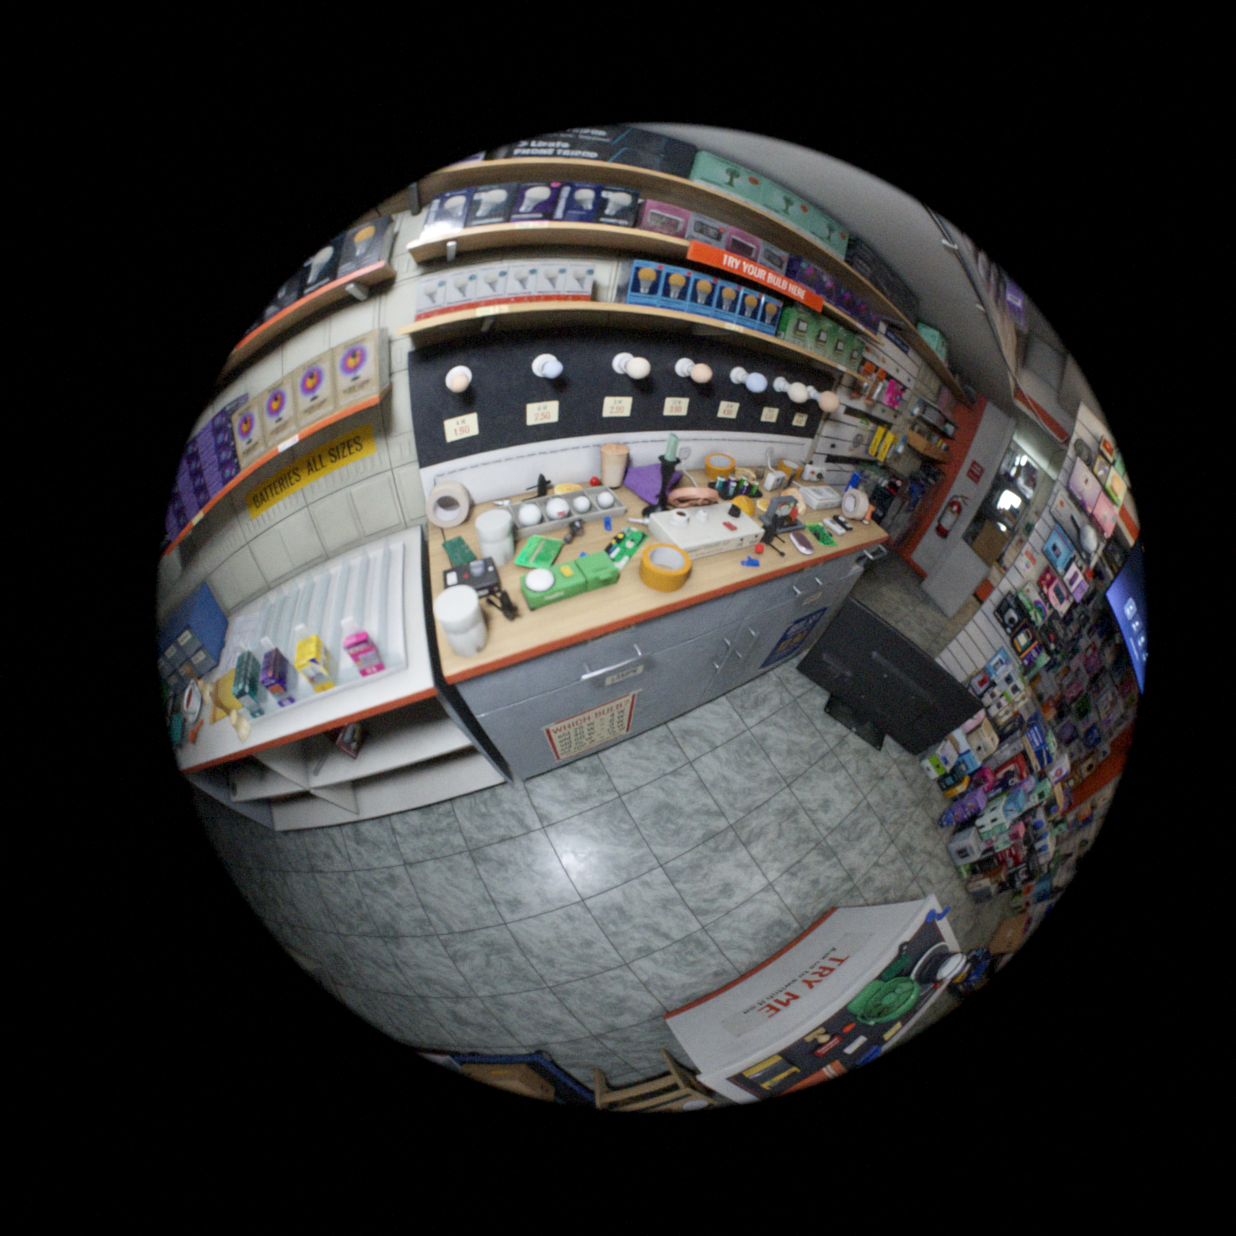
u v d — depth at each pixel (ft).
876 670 4.575
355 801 2.838
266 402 0.651
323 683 1.458
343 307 0.758
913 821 4.051
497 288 1.285
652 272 1.614
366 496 2.189
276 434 0.910
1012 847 2.169
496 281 1.232
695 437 3.606
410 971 1.543
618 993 2.215
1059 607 2.689
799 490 3.946
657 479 3.405
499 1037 1.126
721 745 4.855
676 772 4.503
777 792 4.434
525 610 2.204
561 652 2.302
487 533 2.185
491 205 0.572
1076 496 1.634
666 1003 2.135
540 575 2.161
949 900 2.697
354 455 1.851
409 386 1.734
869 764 4.820
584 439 3.017
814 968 1.824
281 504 1.537
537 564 2.413
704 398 3.219
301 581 2.045
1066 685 3.686
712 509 3.060
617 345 2.373
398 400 1.793
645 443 3.381
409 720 2.857
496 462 2.720
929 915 1.463
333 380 1.022
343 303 0.726
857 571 4.407
